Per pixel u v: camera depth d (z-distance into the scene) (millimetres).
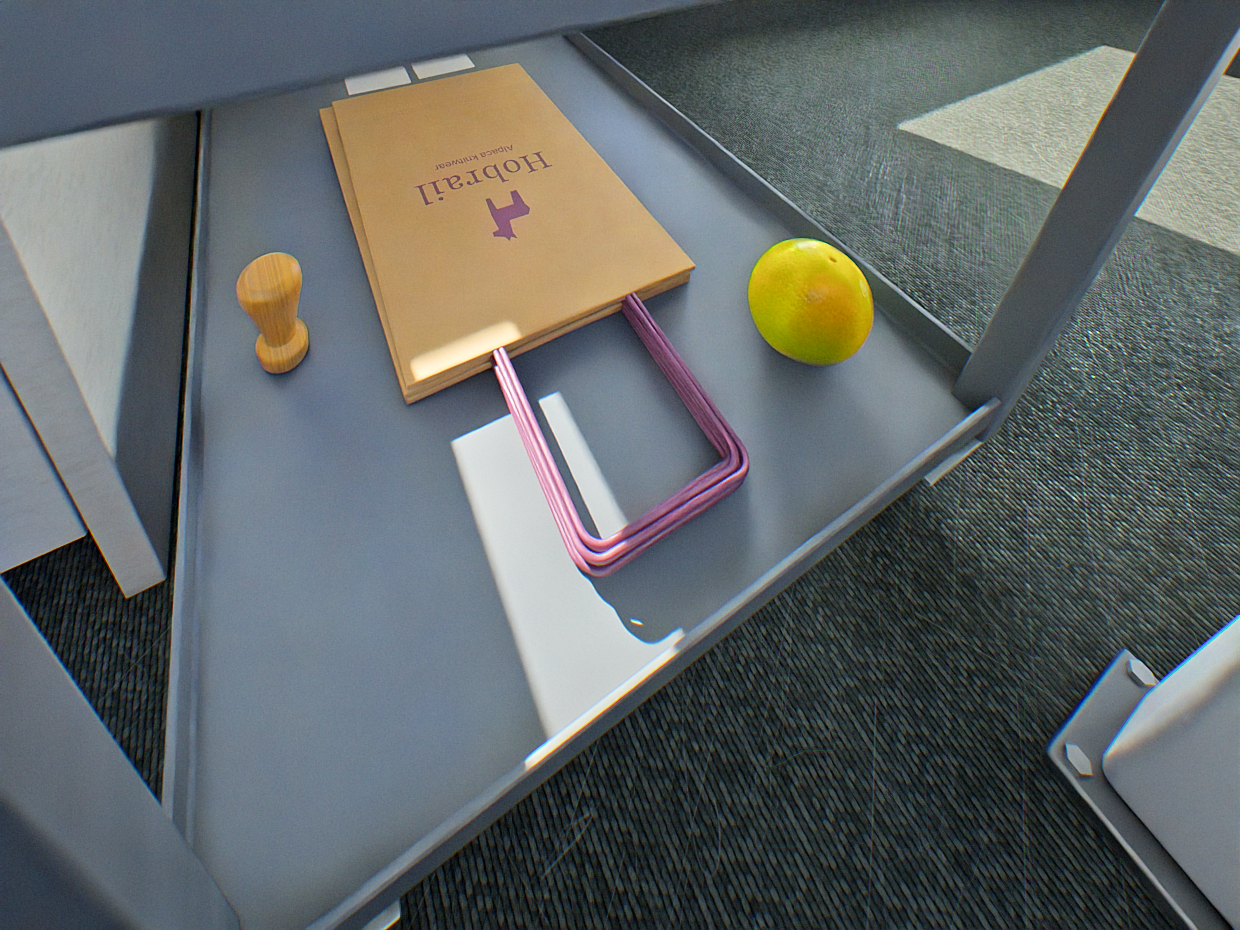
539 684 261
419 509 320
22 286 273
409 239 469
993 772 326
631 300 422
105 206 396
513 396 358
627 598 288
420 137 592
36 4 54
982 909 287
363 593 288
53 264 301
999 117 924
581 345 410
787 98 962
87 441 322
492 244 466
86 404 313
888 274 639
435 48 76
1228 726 265
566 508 307
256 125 639
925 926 283
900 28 1220
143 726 335
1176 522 435
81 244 343
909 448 353
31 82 57
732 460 328
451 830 211
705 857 299
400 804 231
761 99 958
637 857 299
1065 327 583
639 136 635
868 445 354
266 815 228
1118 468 468
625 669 266
